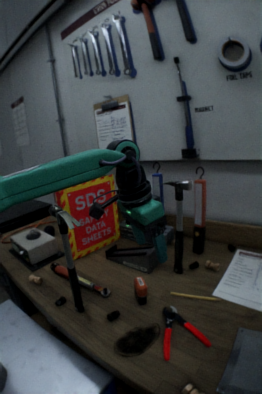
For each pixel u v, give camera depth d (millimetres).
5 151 2256
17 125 1855
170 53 662
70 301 553
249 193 580
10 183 305
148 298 508
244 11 399
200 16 521
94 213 382
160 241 351
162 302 478
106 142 1016
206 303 423
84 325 451
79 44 1004
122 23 771
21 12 1896
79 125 1166
